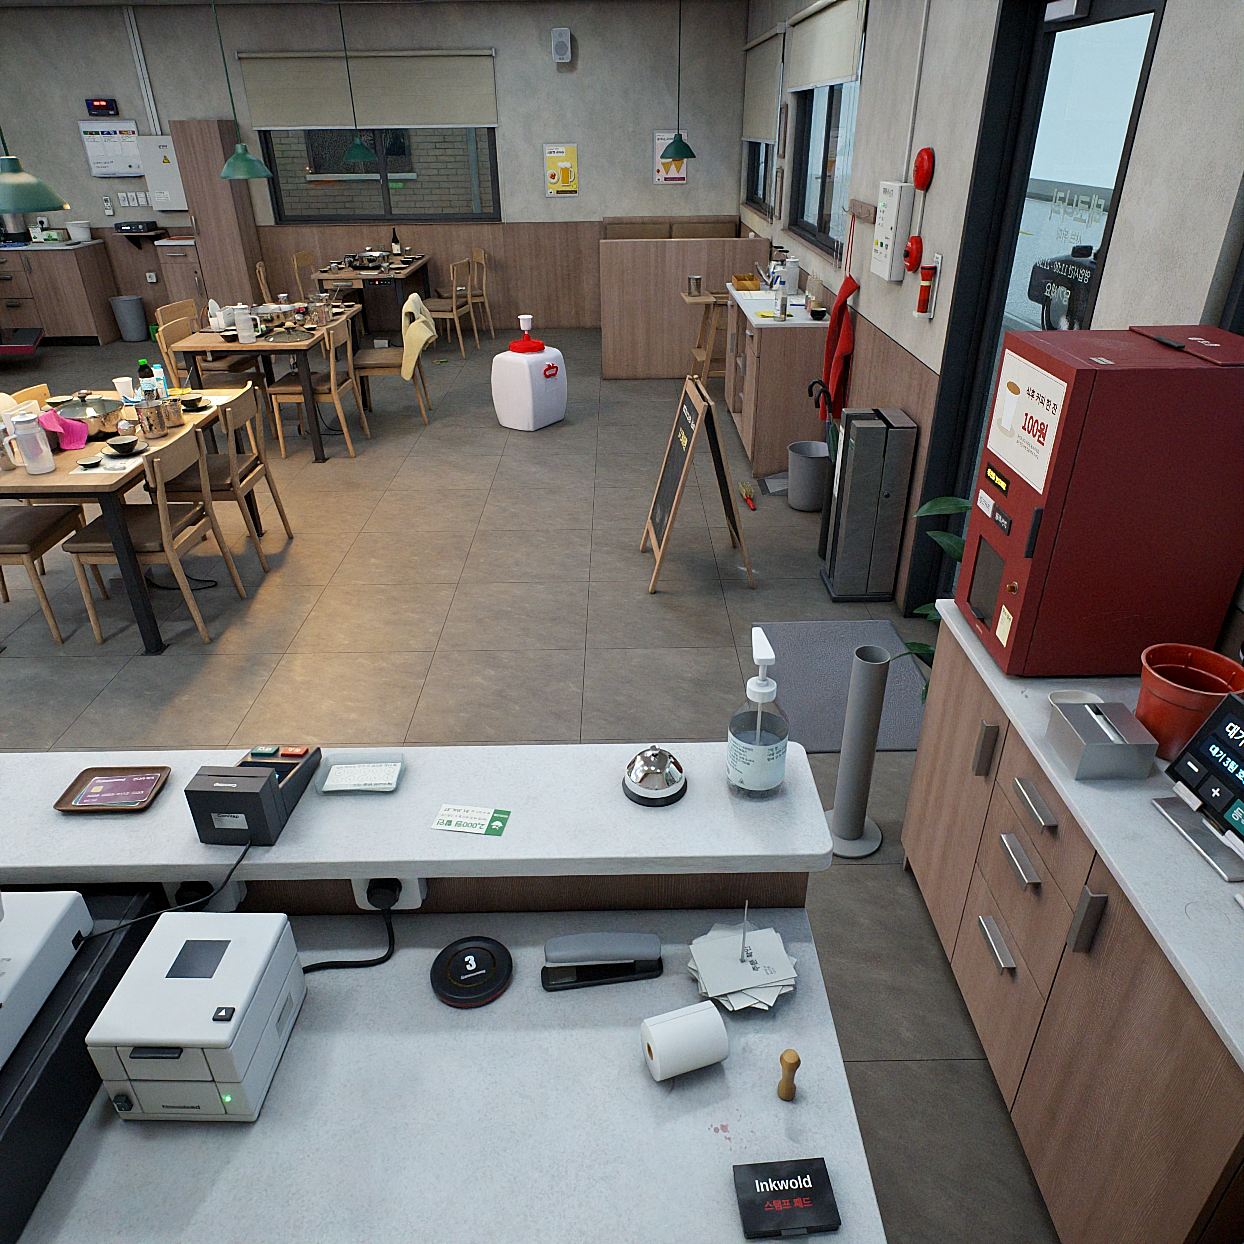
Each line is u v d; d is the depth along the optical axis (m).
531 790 1.156
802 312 5.081
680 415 4.014
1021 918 1.709
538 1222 0.850
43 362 8.053
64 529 3.698
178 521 3.598
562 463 5.507
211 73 8.019
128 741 3.055
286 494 5.093
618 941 1.074
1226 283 1.786
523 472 5.372
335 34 7.887
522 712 3.180
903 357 3.718
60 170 8.383
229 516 4.814
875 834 2.597
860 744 2.404
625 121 8.236
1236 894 1.278
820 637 3.610
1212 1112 1.157
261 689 3.329
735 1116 0.938
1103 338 1.683
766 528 4.594
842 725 3.083
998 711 1.800
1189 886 1.304
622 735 3.055
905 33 3.632
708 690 3.291
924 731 2.245
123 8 7.760
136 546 3.414
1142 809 1.450
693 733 3.060
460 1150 0.910
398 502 4.966
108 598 3.982
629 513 4.790
